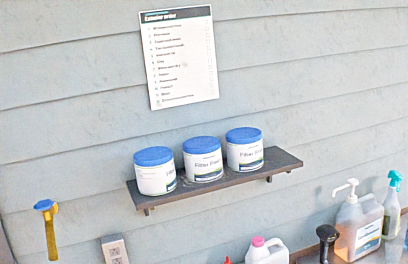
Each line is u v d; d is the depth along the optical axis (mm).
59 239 1119
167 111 1142
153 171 1008
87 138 1074
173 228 1259
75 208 1120
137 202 1007
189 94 1145
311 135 1355
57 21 965
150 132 1136
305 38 1247
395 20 1375
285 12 1192
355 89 1376
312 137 1359
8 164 1017
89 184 1111
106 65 1044
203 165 1064
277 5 1177
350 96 1387
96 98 1062
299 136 1338
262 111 1266
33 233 1087
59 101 1027
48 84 998
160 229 1243
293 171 1371
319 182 1438
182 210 1245
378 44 1365
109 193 1149
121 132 1105
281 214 1403
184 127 1182
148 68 1080
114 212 1166
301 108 1318
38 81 987
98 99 1064
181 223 1265
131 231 1209
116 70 1056
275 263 1284
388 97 1459
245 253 1394
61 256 1142
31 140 1019
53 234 956
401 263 1363
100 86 1049
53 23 962
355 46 1327
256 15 1159
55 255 910
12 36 931
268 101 1255
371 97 1426
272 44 1209
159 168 1010
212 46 1131
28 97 985
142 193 1046
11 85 963
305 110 1326
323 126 1367
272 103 1262
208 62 1140
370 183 1541
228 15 1128
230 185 1080
